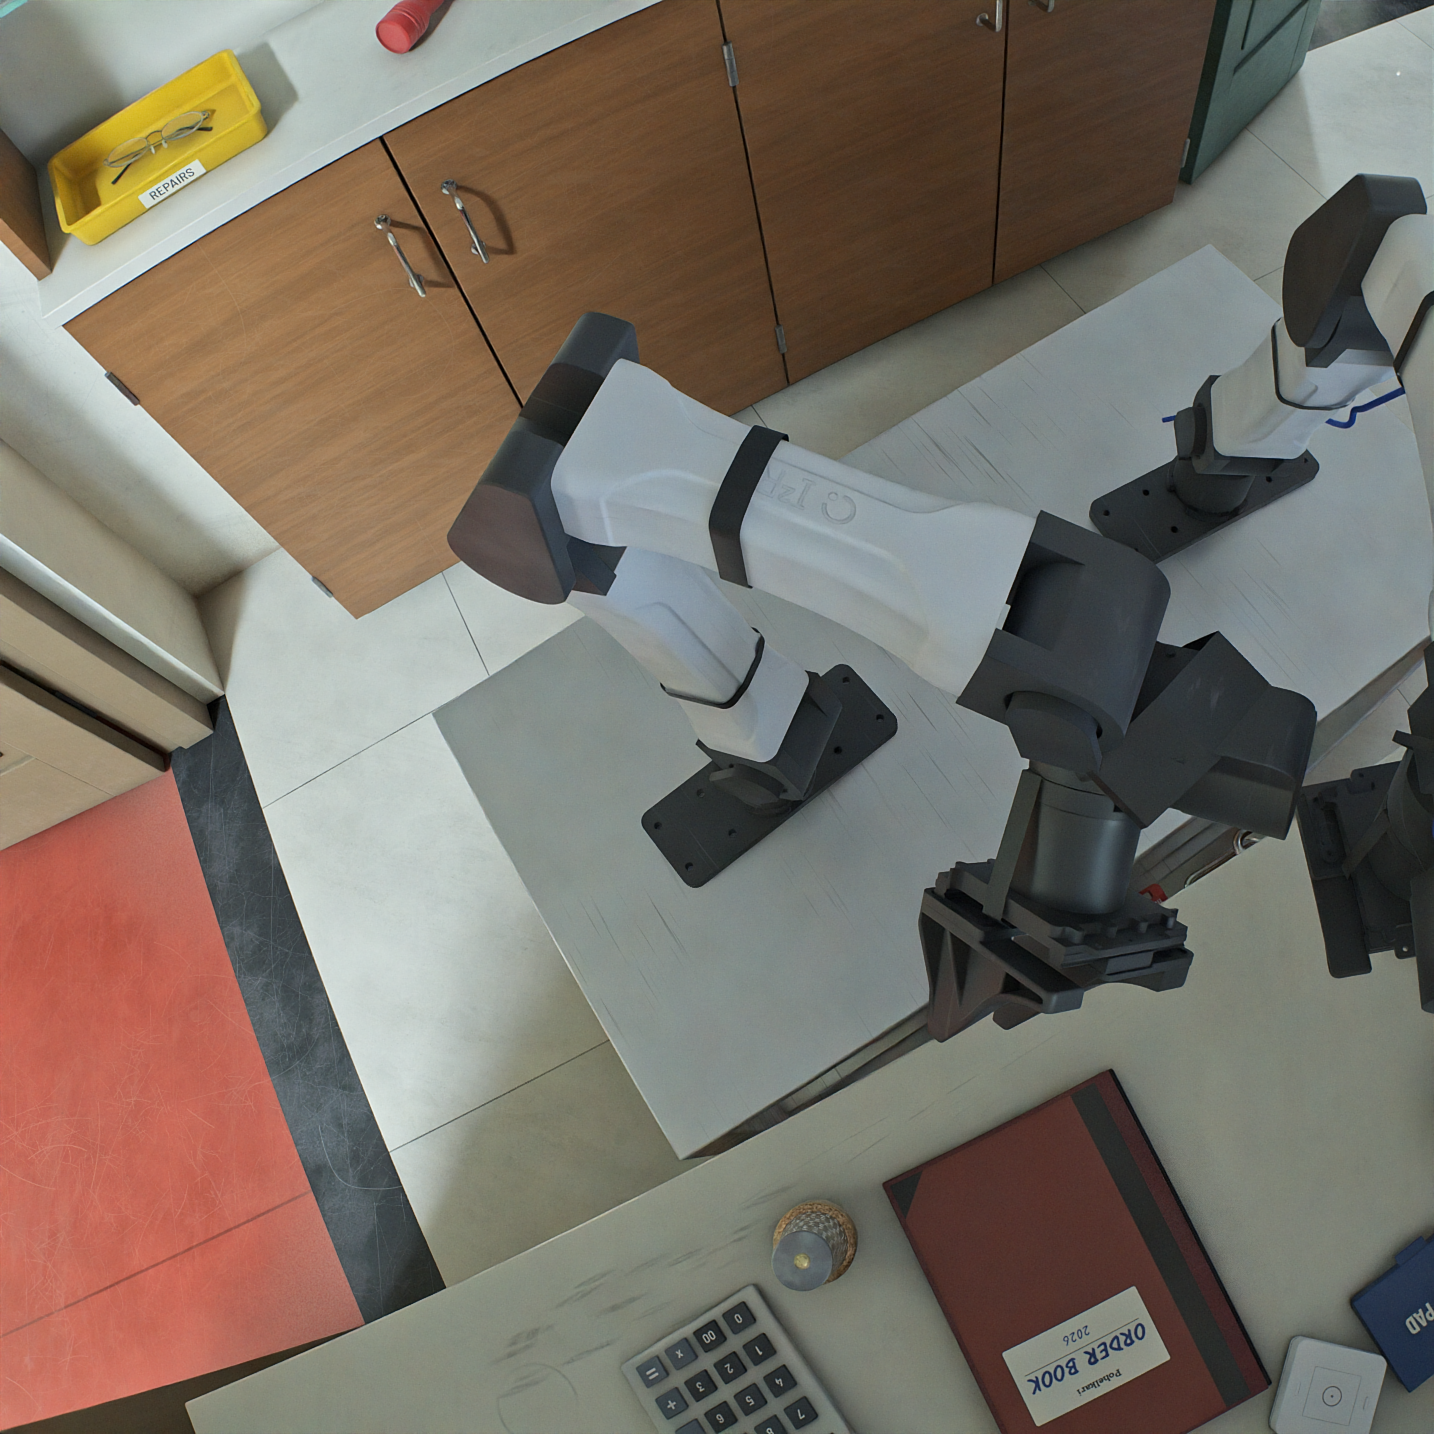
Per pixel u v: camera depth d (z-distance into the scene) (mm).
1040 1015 716
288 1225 1492
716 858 803
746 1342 661
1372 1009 675
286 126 1037
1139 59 1414
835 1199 697
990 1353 631
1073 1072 699
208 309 1117
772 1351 653
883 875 788
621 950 801
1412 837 424
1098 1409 607
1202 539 834
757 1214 702
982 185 1523
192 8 1052
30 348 1318
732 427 422
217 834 1733
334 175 1056
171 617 1748
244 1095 1571
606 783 848
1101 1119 670
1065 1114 675
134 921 1705
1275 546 822
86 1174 1566
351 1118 1534
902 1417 641
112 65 1060
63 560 1444
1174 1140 672
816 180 1379
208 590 1905
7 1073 1650
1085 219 1698
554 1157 1469
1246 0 1507
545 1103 1498
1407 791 409
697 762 842
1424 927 392
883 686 838
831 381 1832
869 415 1795
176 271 1056
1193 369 889
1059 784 470
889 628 424
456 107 1055
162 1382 1433
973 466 891
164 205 1029
